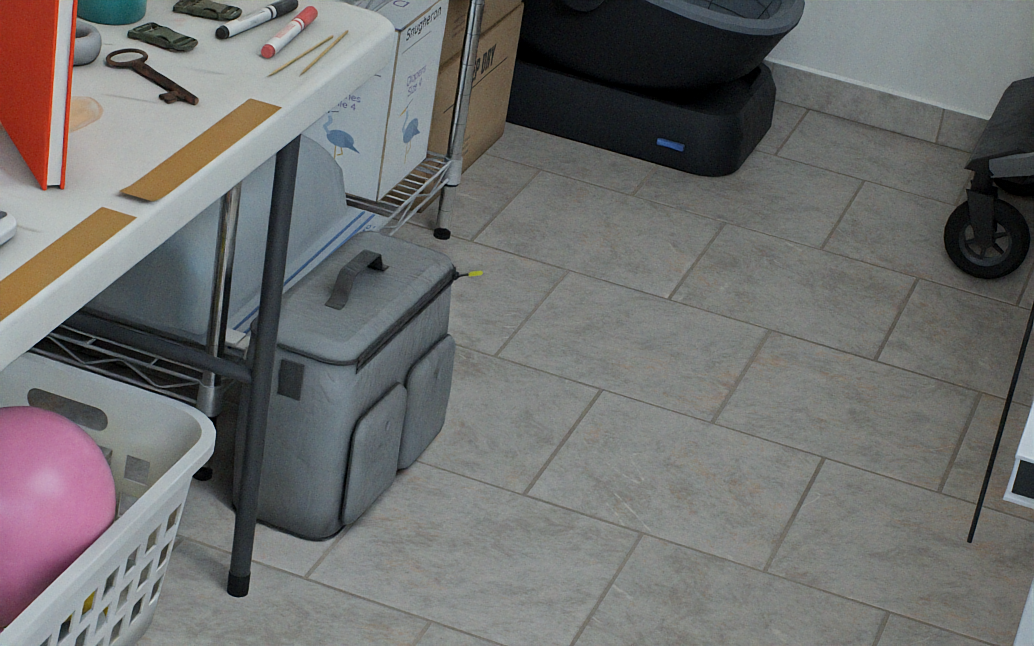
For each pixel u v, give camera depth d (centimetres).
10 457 253.6
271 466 307.6
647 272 394.2
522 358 362.4
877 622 313.5
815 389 367.2
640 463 340.3
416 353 319.5
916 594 320.7
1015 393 375.6
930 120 459.4
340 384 300.2
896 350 382.6
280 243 275.3
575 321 375.3
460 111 383.4
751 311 387.2
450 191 389.9
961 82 455.3
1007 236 428.0
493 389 352.8
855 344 382.3
